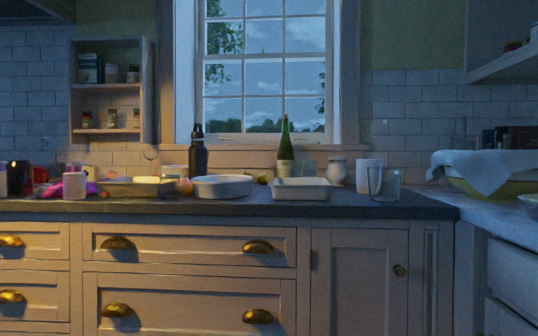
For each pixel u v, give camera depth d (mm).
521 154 852
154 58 1571
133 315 969
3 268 992
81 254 969
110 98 1597
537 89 1423
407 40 1465
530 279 621
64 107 1619
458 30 1445
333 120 1764
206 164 1227
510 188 892
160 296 960
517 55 1090
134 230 952
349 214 868
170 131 1556
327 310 908
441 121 1462
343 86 1479
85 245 967
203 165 1212
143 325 967
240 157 1531
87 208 934
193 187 1019
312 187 952
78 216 966
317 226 905
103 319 978
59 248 980
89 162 1615
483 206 861
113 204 926
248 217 921
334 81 1713
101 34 1591
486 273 782
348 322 913
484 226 734
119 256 959
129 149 1595
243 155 1529
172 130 1555
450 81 1454
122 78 1588
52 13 1471
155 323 964
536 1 1394
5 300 964
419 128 1471
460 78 1450
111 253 961
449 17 1447
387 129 1483
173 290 954
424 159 1473
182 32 1641
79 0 1596
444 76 1455
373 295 905
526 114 1430
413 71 1467
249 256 924
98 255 964
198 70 1845
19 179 993
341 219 898
